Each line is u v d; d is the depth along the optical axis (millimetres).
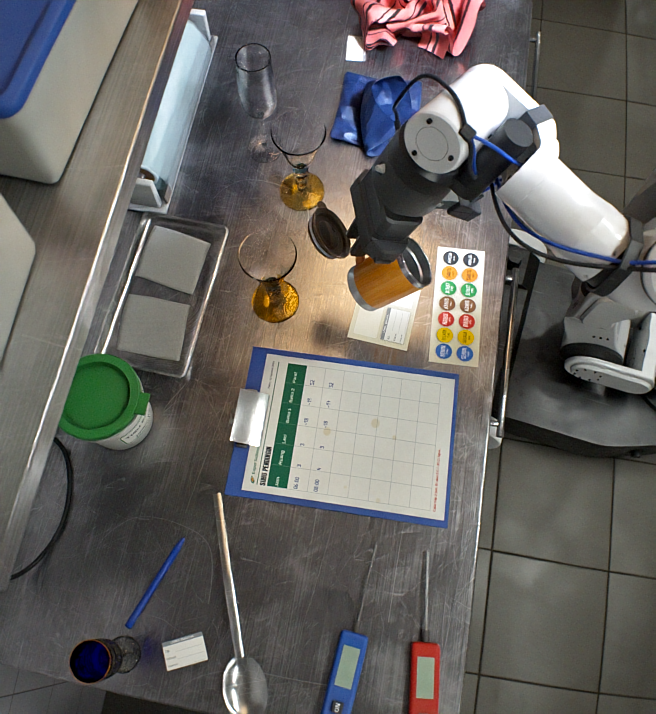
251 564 978
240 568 976
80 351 585
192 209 1179
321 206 943
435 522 991
